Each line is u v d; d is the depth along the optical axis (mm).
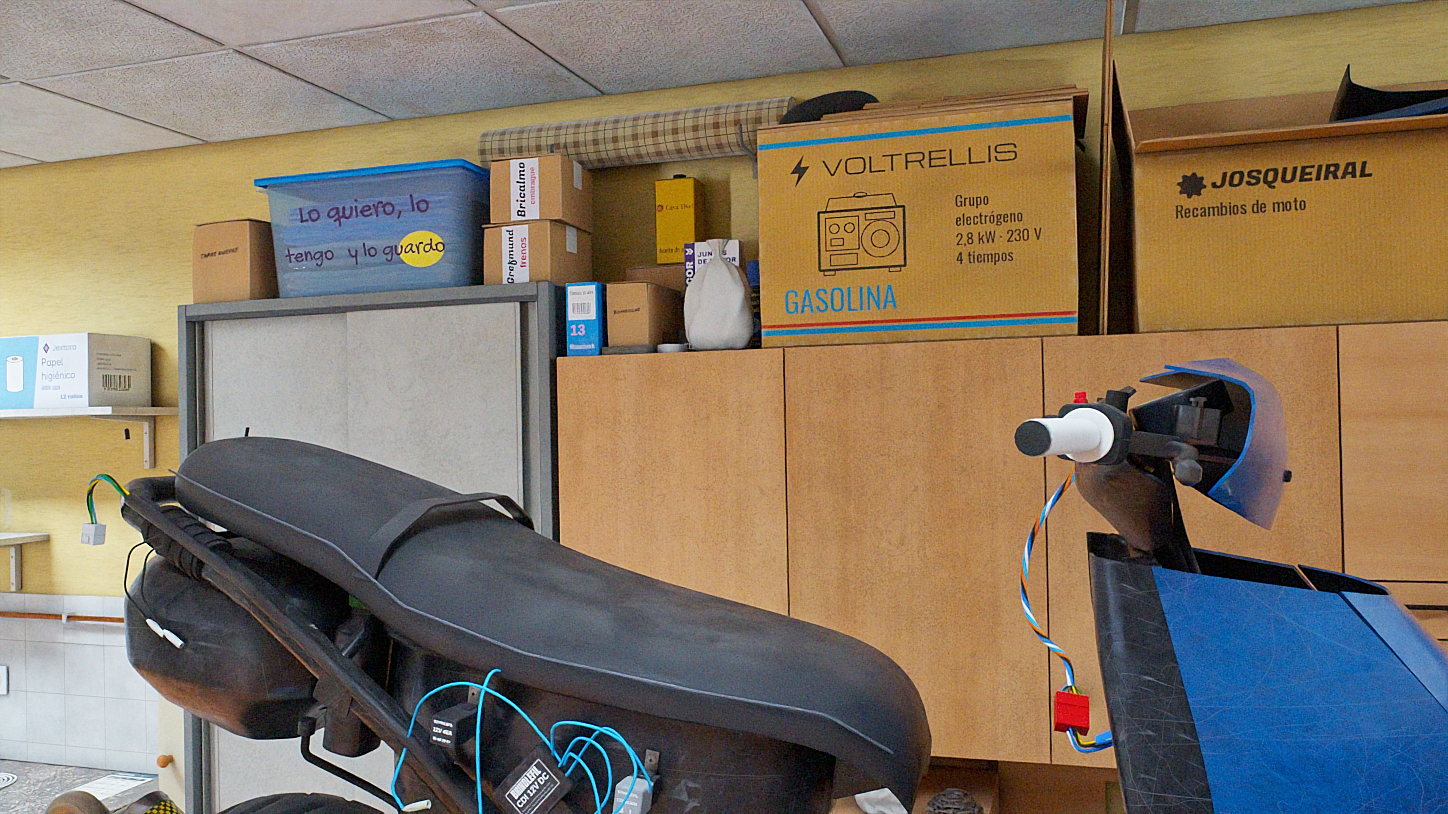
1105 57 2007
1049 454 679
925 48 2382
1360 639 821
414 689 1043
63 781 3043
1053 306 1992
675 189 2502
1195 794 786
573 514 2254
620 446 2223
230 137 2983
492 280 2419
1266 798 775
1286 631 823
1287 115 2228
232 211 3028
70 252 3202
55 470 3215
